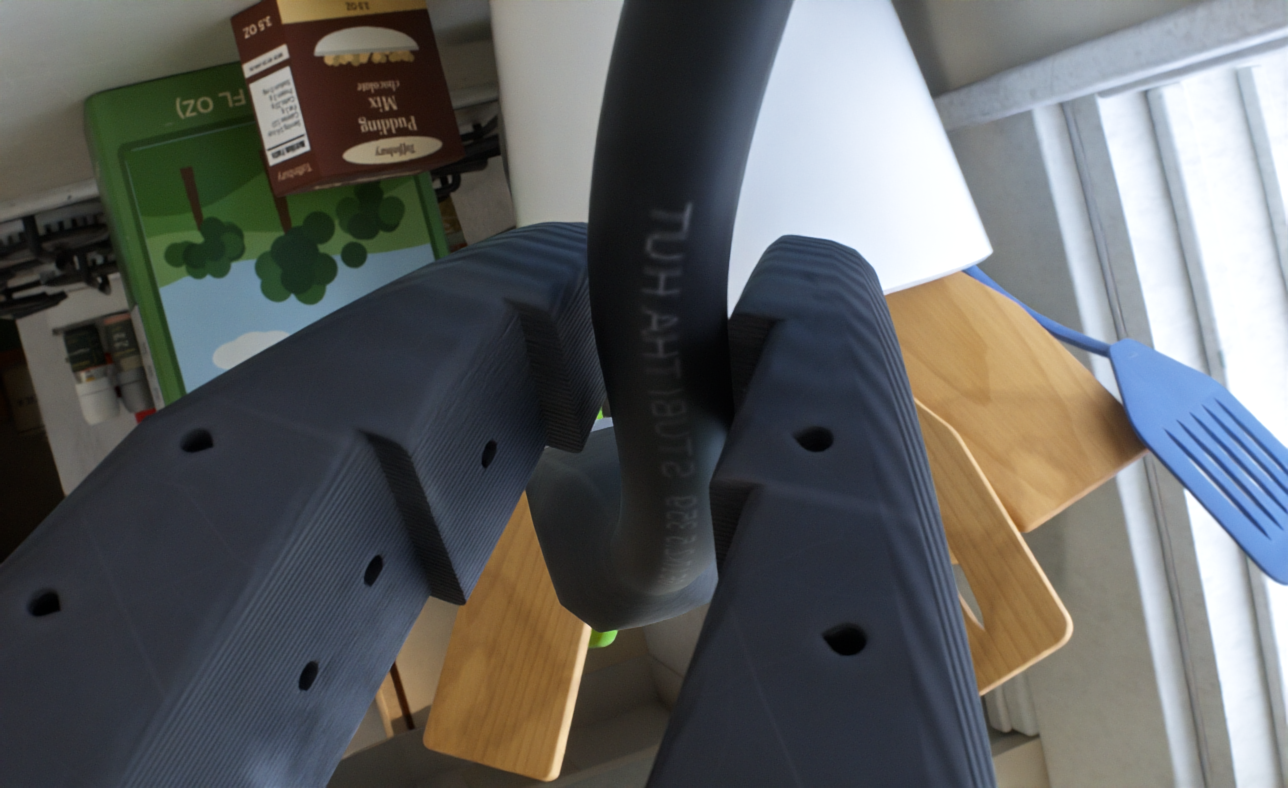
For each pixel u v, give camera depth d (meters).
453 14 0.668
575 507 0.109
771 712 0.050
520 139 0.508
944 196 0.489
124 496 0.060
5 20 0.456
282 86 0.539
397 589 0.068
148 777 0.053
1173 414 0.458
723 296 0.066
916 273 0.469
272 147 0.549
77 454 1.854
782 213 0.459
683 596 0.107
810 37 0.468
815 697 0.051
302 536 0.059
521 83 0.501
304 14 0.541
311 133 0.536
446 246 0.674
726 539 0.062
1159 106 0.621
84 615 0.056
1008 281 0.702
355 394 0.063
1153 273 0.631
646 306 0.063
